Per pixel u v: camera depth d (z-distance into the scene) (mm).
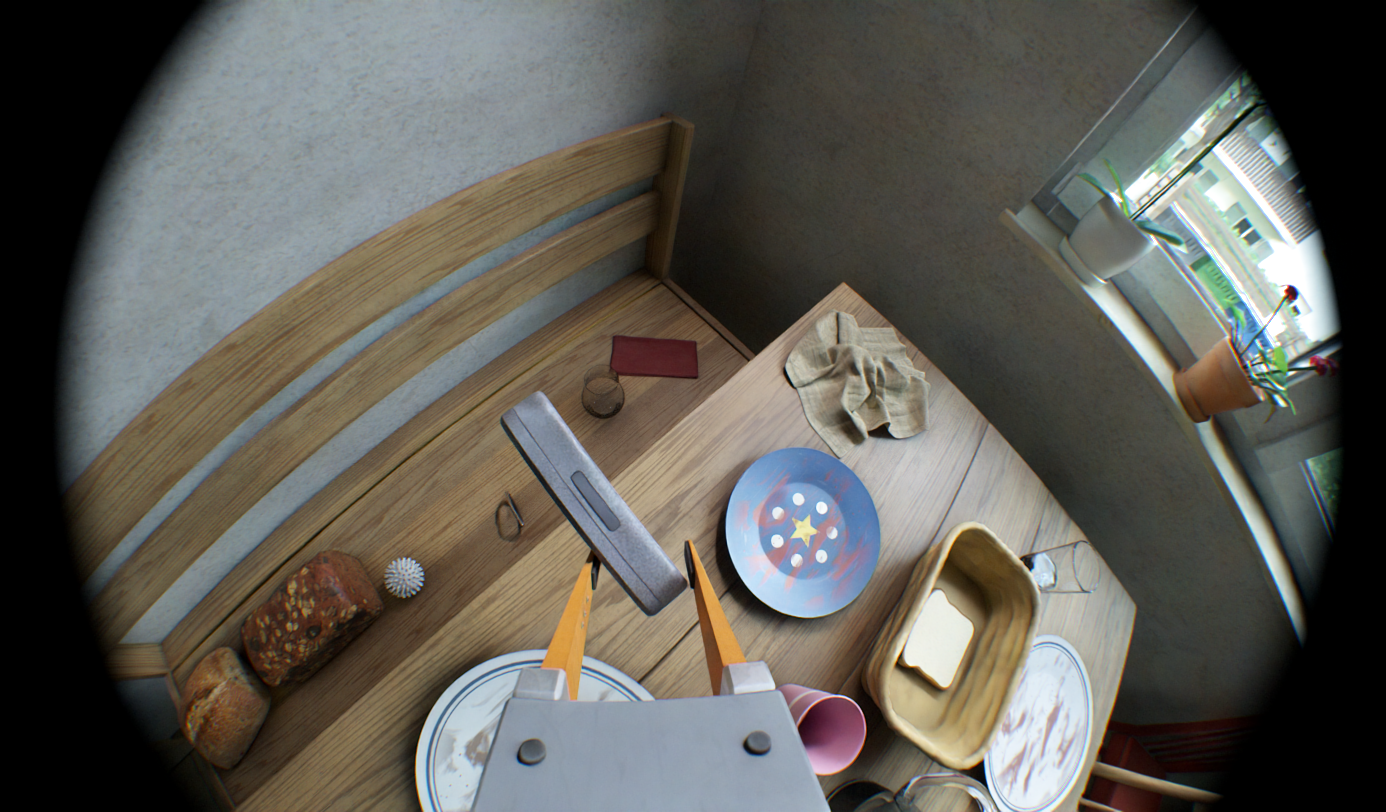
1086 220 422
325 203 319
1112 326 442
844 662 383
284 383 377
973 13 341
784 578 405
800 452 463
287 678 378
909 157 558
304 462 525
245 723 337
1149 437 480
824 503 452
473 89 358
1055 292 507
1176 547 502
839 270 824
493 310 625
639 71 503
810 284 911
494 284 583
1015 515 508
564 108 472
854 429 493
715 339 892
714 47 551
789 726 78
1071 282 462
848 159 640
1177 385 419
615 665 346
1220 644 456
